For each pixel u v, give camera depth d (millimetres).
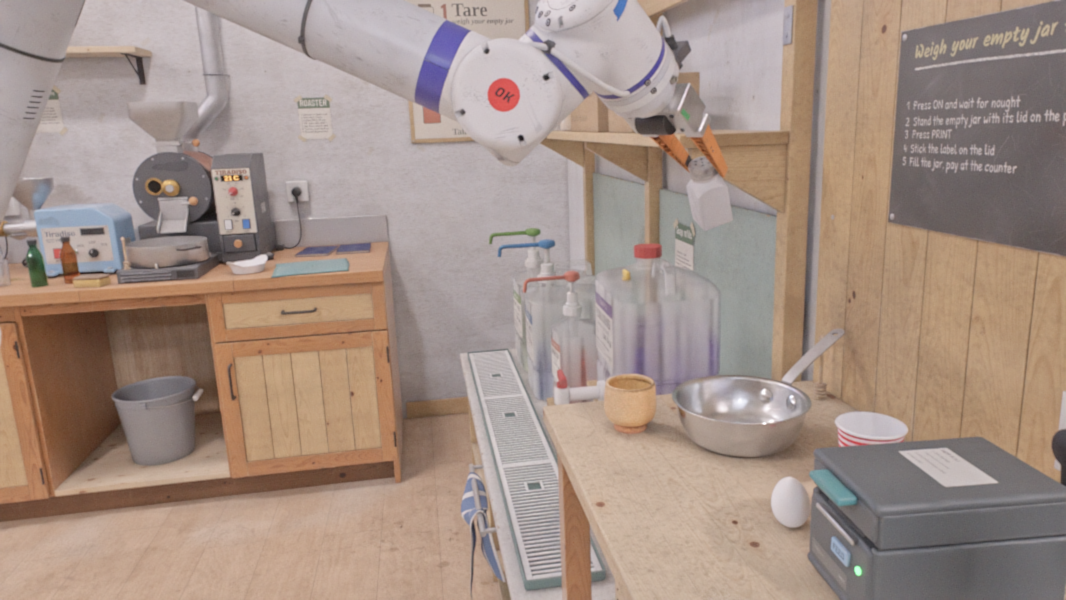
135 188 2766
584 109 1953
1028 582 673
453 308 3426
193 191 2801
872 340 1139
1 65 854
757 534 854
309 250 3065
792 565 794
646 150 2035
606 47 809
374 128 3202
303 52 729
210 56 2935
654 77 858
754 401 1173
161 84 3029
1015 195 845
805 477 983
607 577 1454
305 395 2717
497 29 3194
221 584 2266
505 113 679
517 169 3343
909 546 653
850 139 1158
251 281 2571
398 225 3305
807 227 1335
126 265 2570
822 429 1130
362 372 2735
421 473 2935
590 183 2812
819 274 1276
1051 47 786
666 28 925
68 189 3052
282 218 3216
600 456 1065
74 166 3038
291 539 2498
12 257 3058
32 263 2964
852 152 1155
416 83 708
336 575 2287
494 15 3180
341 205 3246
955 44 921
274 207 3201
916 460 725
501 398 2375
